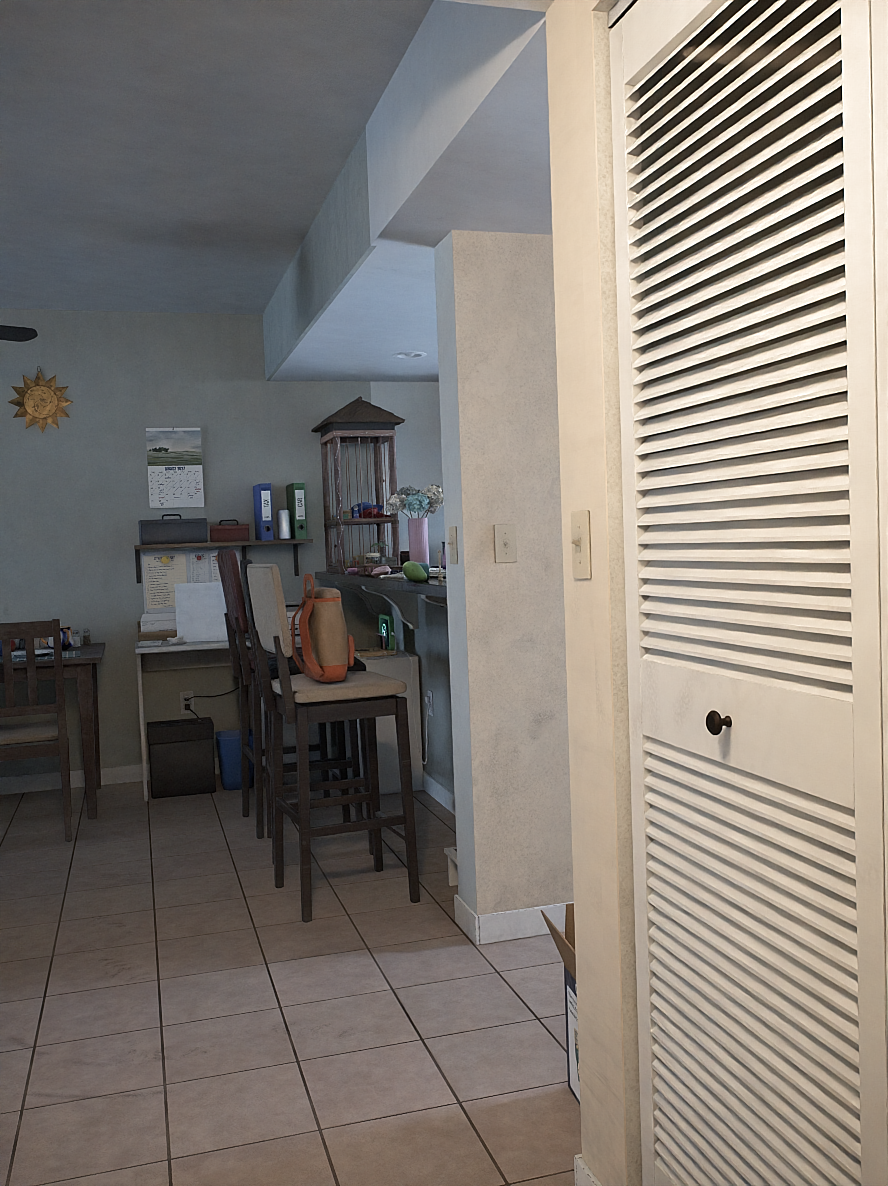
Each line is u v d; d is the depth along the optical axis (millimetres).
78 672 4718
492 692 3119
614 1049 1736
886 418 1076
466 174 2572
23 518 5330
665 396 1684
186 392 5533
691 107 1743
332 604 3469
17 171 3401
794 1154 1313
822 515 1186
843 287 1132
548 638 3163
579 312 1720
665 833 1602
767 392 1307
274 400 5664
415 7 2453
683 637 1535
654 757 1631
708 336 1397
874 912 1133
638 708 1645
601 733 1721
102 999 2847
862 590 1125
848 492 1172
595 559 1709
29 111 2945
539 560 3145
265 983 2911
